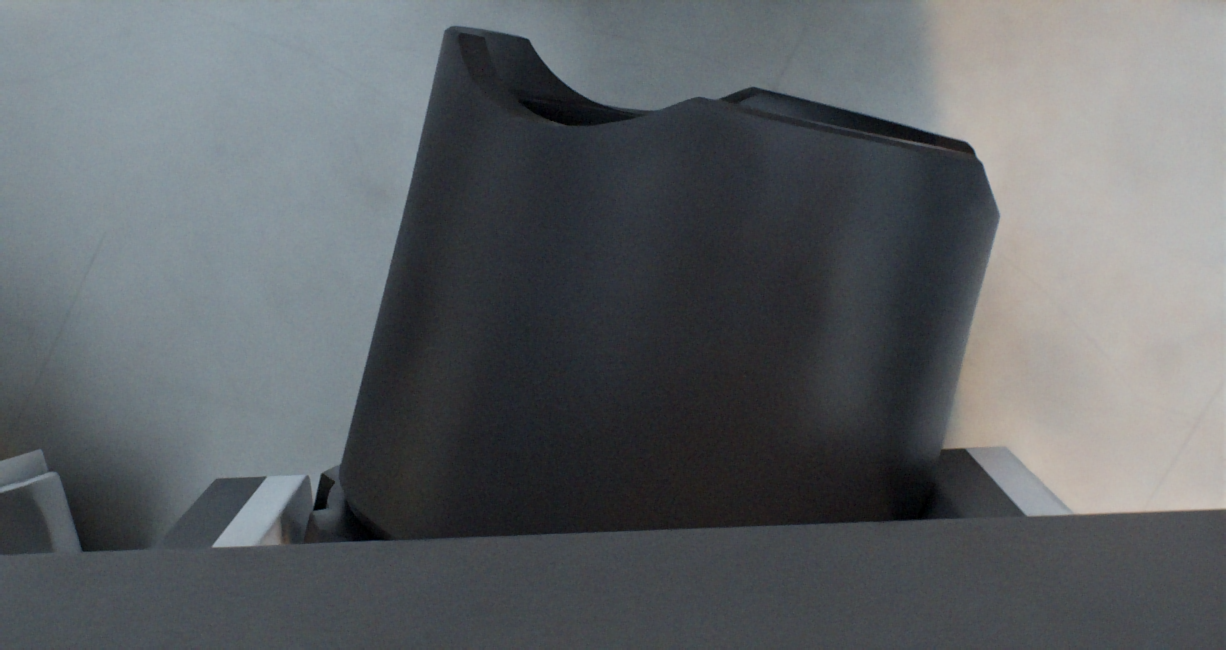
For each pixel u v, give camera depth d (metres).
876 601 0.076
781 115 0.116
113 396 0.175
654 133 0.117
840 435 0.121
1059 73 0.153
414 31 0.166
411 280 0.129
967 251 0.124
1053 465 0.154
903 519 0.127
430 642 0.074
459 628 0.075
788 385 0.118
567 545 0.083
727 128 0.116
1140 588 0.075
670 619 0.075
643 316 0.118
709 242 0.117
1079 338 0.153
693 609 0.076
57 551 0.161
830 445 0.120
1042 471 0.154
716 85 0.160
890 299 0.120
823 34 0.157
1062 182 0.153
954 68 0.155
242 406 0.172
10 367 0.177
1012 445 0.155
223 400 0.172
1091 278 0.153
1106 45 0.152
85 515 0.176
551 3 0.163
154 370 0.174
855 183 0.117
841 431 0.121
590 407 0.119
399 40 0.166
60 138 0.175
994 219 0.127
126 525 0.175
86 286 0.175
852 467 0.122
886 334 0.121
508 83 0.143
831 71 0.157
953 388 0.130
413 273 0.129
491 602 0.078
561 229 0.119
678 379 0.118
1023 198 0.154
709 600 0.077
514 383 0.121
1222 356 0.150
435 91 0.131
